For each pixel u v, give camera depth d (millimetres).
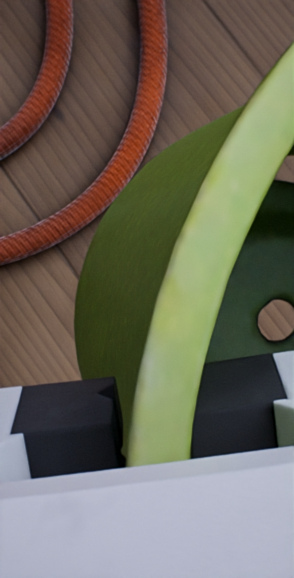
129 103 498
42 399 121
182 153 173
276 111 101
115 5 506
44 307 488
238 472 74
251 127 100
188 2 503
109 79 501
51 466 113
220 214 100
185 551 65
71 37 499
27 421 115
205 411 112
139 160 487
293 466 74
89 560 66
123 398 150
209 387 118
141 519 70
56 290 489
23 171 498
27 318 488
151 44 490
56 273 490
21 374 484
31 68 505
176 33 502
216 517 69
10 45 508
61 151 498
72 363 483
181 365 100
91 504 72
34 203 495
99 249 195
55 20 496
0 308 490
